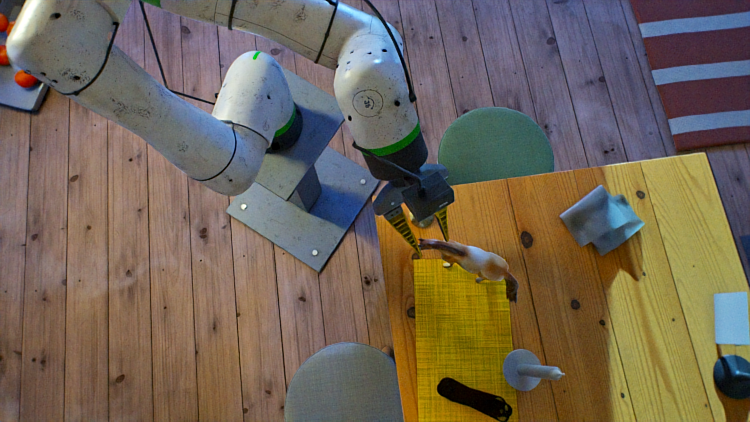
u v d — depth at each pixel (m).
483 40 2.083
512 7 2.121
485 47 2.074
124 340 1.798
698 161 1.149
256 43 2.094
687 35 2.070
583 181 1.140
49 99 2.043
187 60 2.078
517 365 1.016
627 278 1.084
